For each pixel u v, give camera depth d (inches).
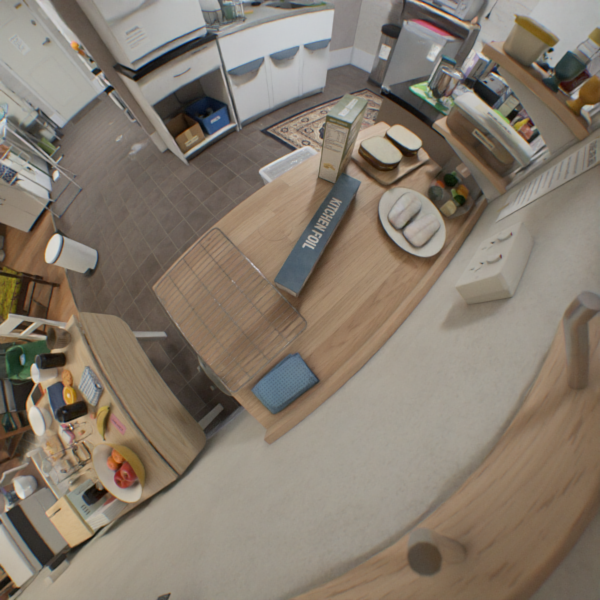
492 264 6.26
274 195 17.40
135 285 52.15
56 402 19.36
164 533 8.46
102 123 63.25
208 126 49.28
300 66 43.68
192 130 46.71
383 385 9.71
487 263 6.70
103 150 60.03
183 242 53.28
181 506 11.74
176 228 53.82
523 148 9.89
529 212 7.31
